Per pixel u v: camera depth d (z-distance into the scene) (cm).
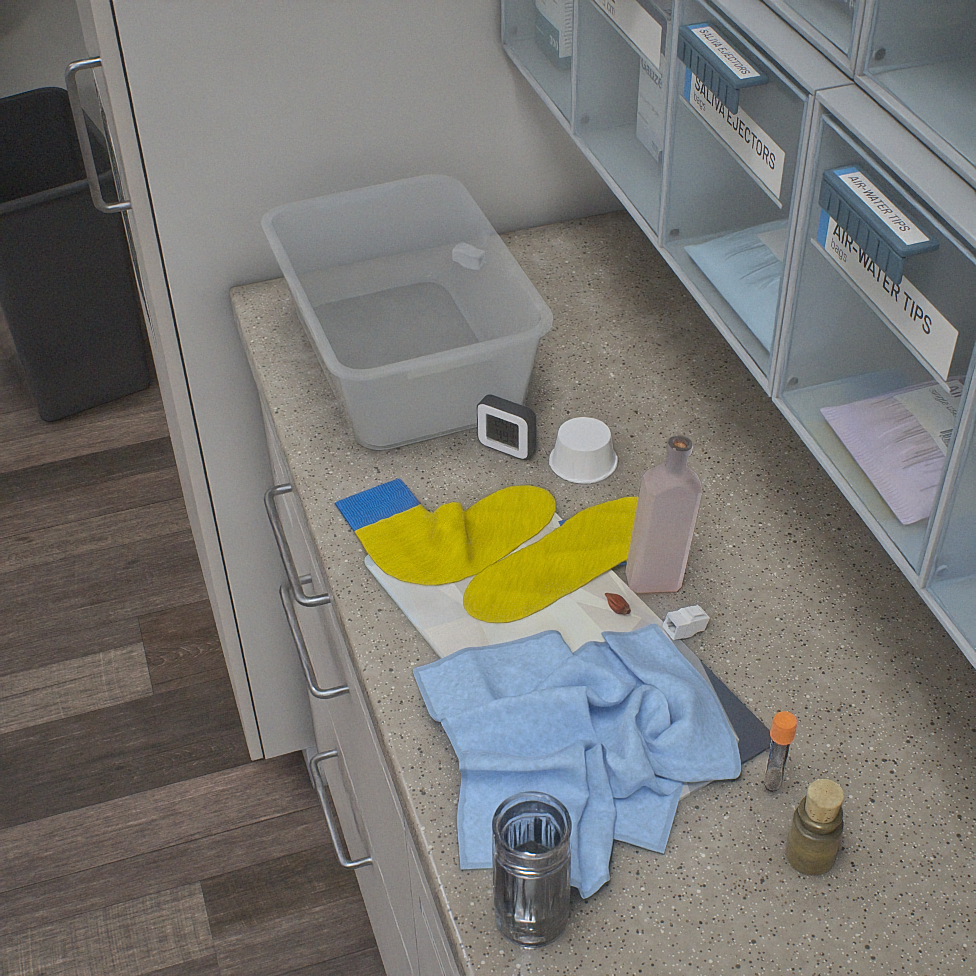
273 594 184.9
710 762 104.8
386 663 113.4
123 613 241.2
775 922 95.9
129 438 274.7
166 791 214.4
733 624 115.7
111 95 135.1
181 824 210.0
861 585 118.6
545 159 155.1
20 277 254.9
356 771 154.1
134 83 134.8
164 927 197.5
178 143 140.2
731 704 109.3
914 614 116.1
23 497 262.9
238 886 202.2
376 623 116.5
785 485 127.7
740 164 97.9
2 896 201.5
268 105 140.7
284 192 147.6
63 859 205.9
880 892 97.4
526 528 123.5
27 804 213.0
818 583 118.8
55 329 265.4
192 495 177.0
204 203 145.4
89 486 264.8
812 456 130.5
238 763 218.0
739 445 131.8
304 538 149.6
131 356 278.3
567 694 104.7
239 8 133.4
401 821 123.6
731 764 104.9
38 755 219.6
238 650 189.9
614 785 102.4
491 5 141.3
